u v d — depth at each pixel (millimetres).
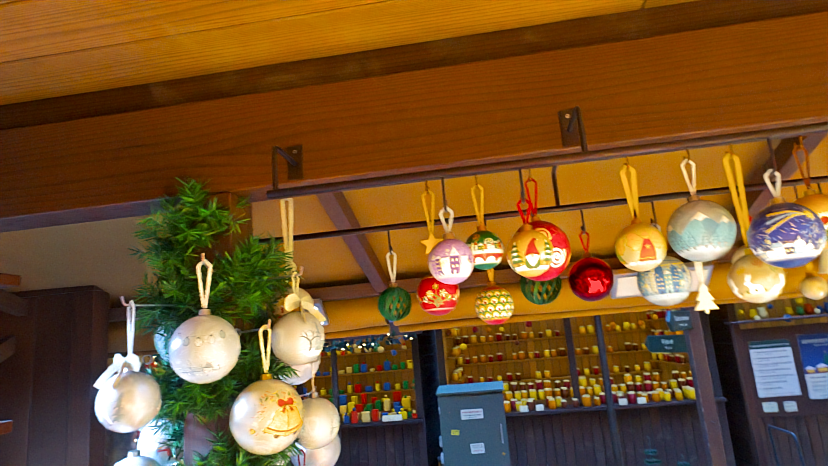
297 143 855
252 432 699
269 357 819
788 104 765
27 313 1665
